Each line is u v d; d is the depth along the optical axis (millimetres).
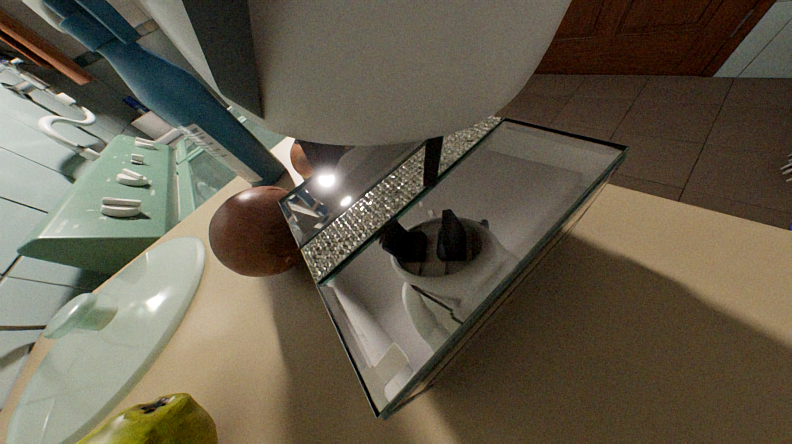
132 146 687
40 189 438
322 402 118
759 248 95
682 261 101
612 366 89
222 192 329
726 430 72
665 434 76
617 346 92
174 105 193
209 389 146
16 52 840
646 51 1167
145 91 184
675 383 81
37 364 232
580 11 1225
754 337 81
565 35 1346
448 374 106
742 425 72
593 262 113
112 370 176
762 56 950
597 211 127
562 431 84
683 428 75
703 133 934
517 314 111
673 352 86
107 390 167
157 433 95
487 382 100
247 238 131
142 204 433
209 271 223
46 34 1230
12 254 318
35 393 193
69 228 315
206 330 178
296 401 123
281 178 289
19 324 266
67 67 865
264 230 136
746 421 72
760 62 963
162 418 99
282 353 143
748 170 799
